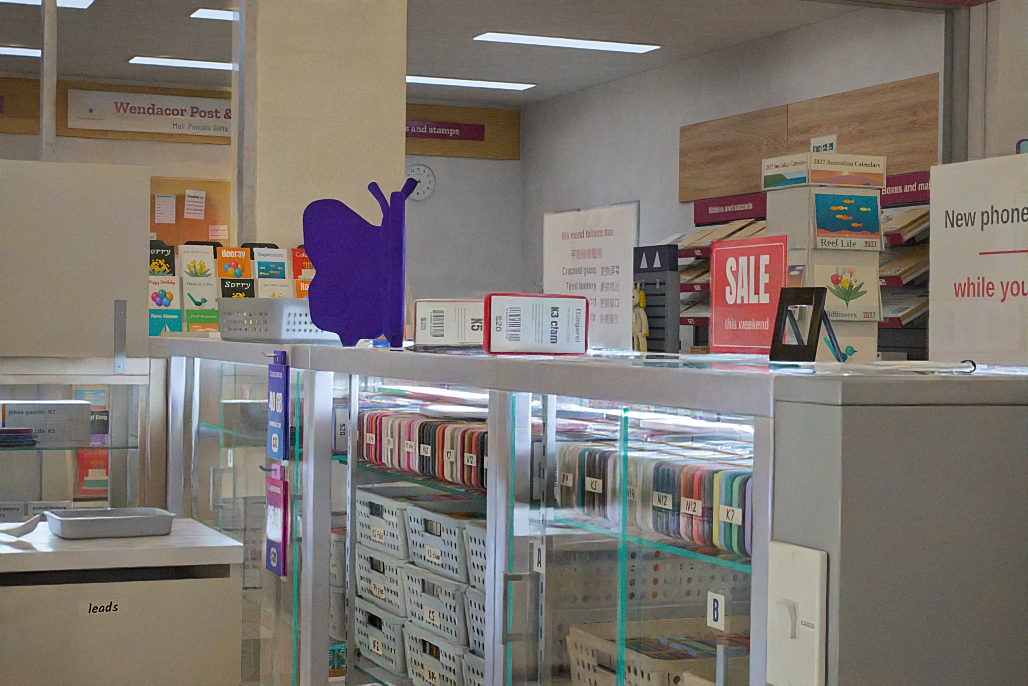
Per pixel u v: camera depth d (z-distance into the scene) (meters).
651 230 12.103
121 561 2.762
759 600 1.448
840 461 1.343
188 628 2.804
